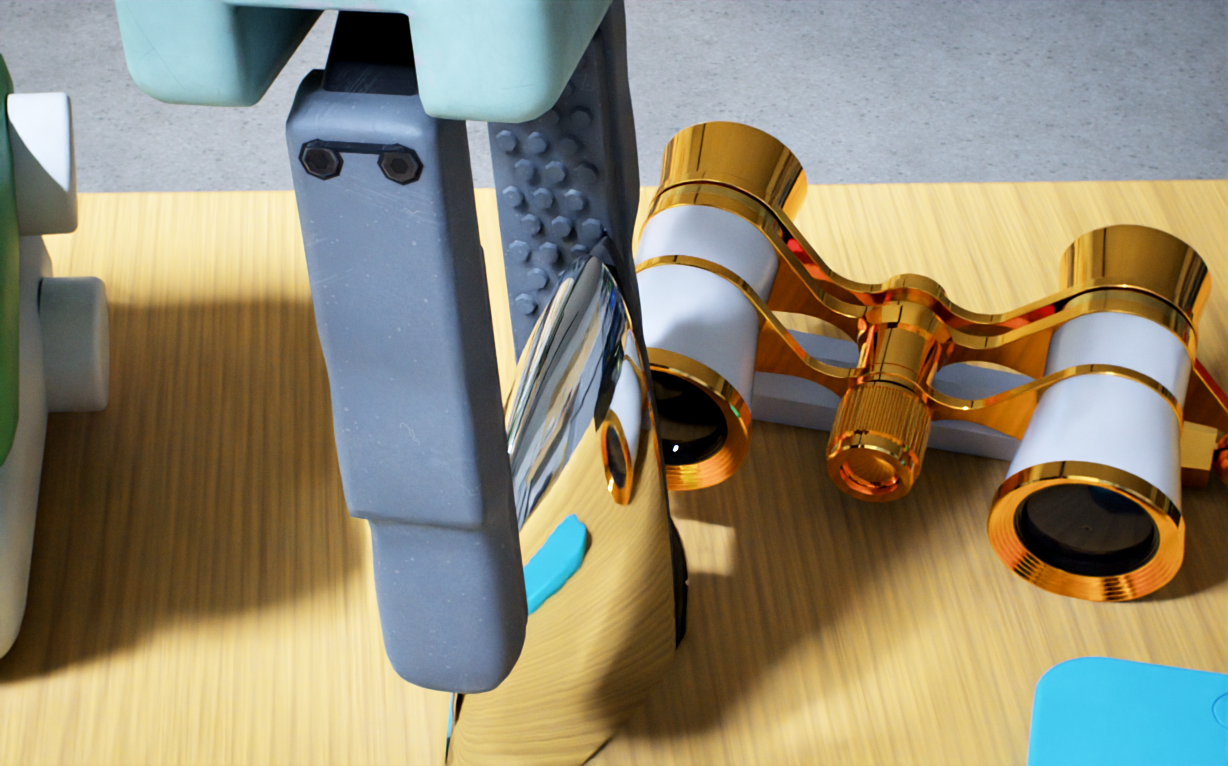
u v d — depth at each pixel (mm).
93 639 424
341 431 344
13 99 438
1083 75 2273
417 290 329
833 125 2191
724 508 457
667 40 2298
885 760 408
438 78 306
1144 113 2224
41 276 458
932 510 458
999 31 2331
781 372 455
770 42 2301
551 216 396
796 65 2270
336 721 411
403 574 357
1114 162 2158
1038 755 401
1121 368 437
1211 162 2163
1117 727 407
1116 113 2222
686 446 443
